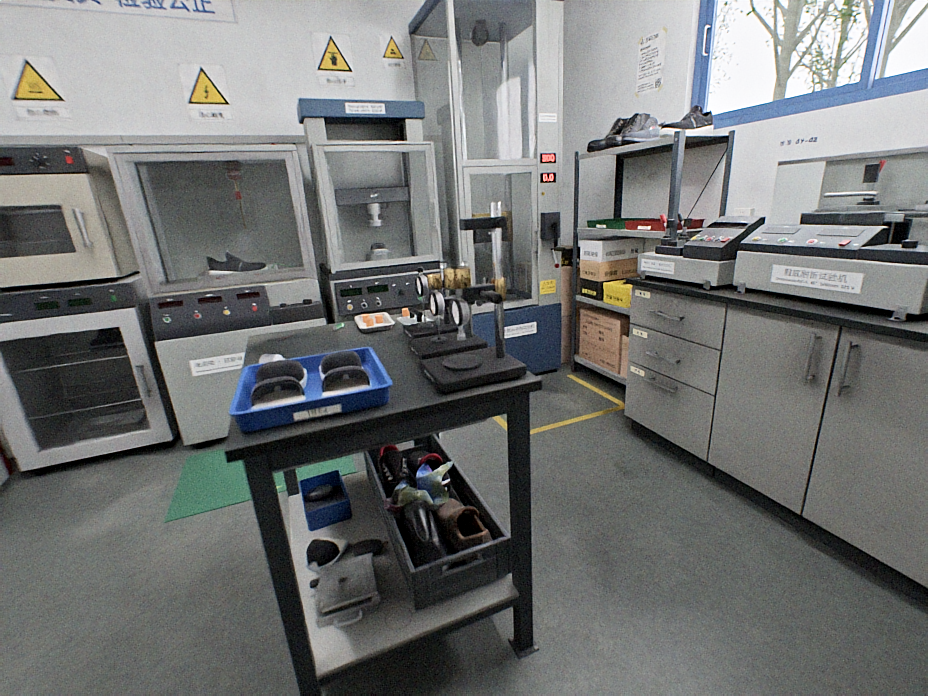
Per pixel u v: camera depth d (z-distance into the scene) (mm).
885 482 1277
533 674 1159
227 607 1410
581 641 1237
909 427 1204
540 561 1518
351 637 1055
